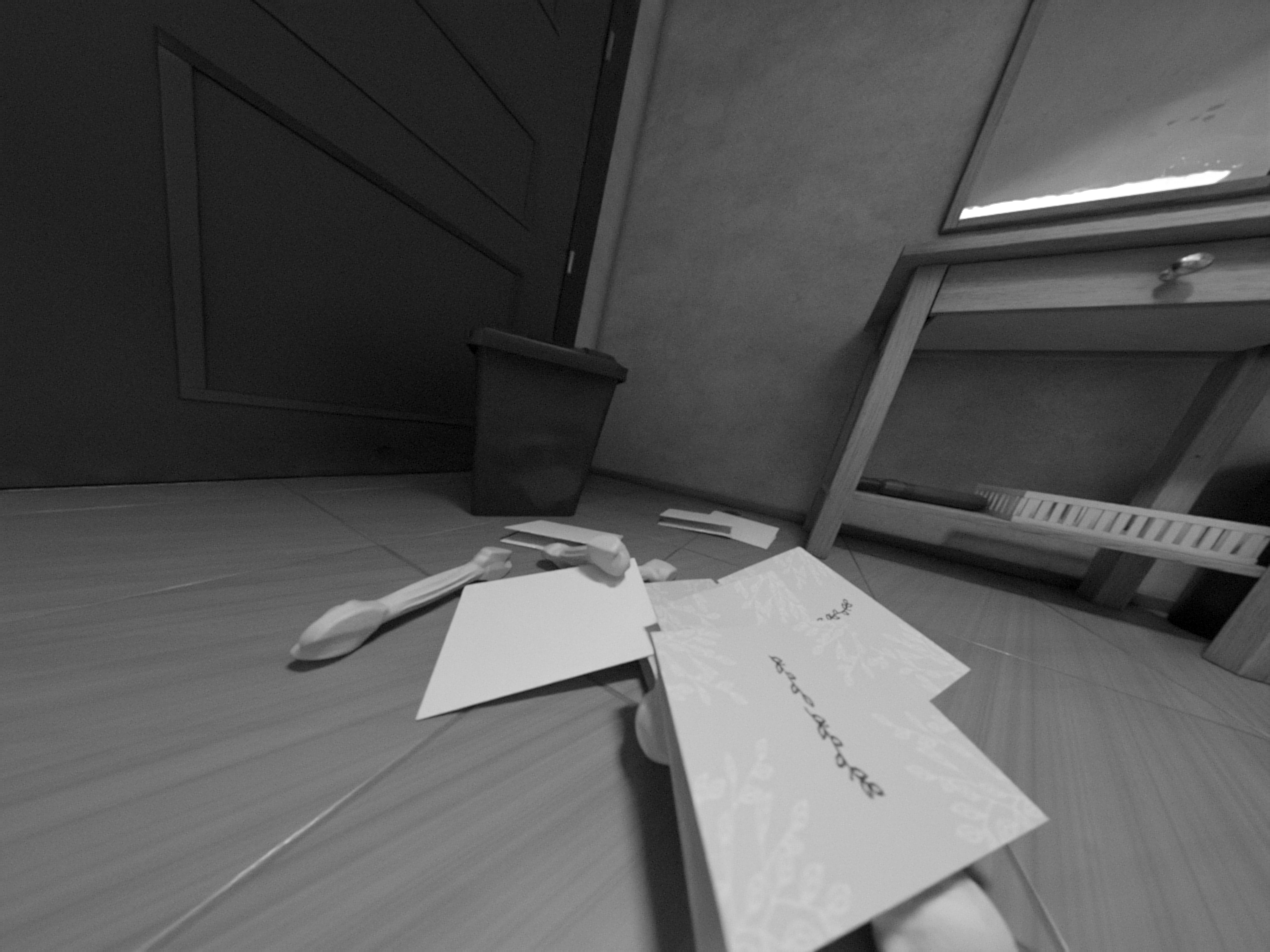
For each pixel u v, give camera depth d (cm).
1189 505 54.1
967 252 47.4
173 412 47.3
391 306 65.5
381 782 15.6
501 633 24.7
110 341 41.5
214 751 15.9
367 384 66.2
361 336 62.9
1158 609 61.7
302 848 13.0
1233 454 57.3
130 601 24.7
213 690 18.8
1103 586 59.4
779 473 94.7
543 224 88.9
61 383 39.7
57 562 27.8
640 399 116.0
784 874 10.3
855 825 12.0
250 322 50.7
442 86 61.6
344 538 40.4
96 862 11.9
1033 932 13.8
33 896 10.9
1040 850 17.1
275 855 12.8
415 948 11.1
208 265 45.9
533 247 88.5
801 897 9.9
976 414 73.3
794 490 93.0
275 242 50.4
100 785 14.0
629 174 110.7
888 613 28.1
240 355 50.9
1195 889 16.4
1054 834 18.0
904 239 77.3
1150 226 38.8
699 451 106.4
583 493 88.1
